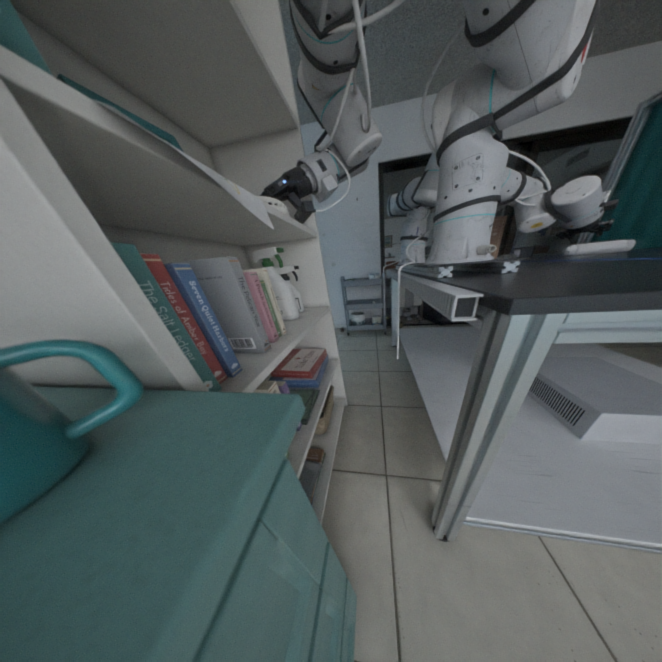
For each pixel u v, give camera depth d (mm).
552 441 619
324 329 885
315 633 183
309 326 559
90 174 194
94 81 352
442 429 699
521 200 700
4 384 85
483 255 454
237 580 90
